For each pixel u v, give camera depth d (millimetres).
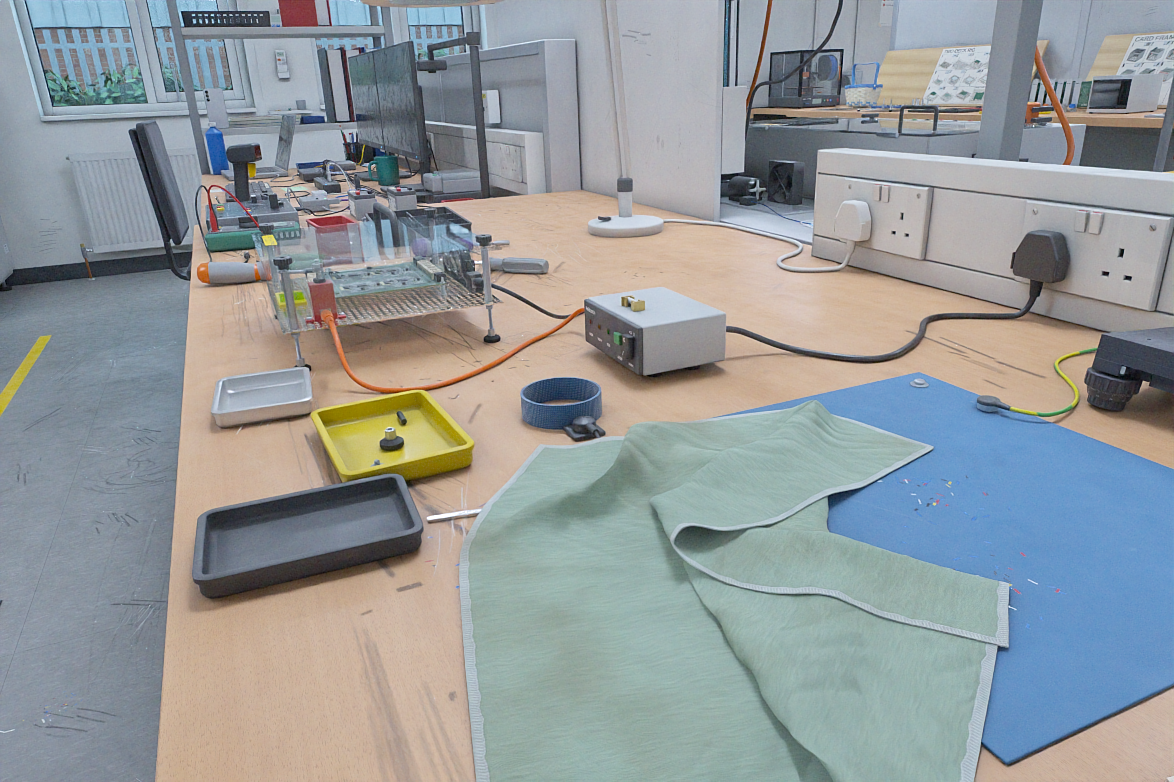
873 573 421
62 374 3349
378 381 750
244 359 828
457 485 548
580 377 740
